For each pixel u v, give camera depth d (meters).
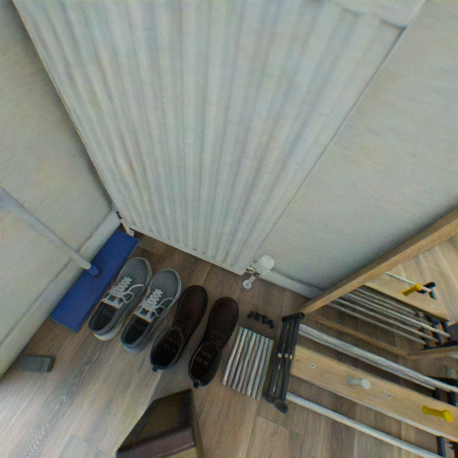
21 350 0.637
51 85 0.450
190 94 0.269
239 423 0.621
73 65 0.297
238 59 0.217
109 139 0.410
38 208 0.538
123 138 0.385
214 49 0.218
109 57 0.271
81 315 0.700
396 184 0.356
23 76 0.395
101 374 0.639
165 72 0.257
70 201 0.630
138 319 0.702
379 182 0.365
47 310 0.686
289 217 0.531
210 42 0.214
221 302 0.761
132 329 0.683
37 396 0.589
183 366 0.680
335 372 0.593
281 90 0.231
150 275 0.803
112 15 0.226
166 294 0.733
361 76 0.194
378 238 0.471
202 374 0.645
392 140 0.305
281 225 0.569
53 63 0.307
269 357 0.714
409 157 0.314
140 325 0.694
